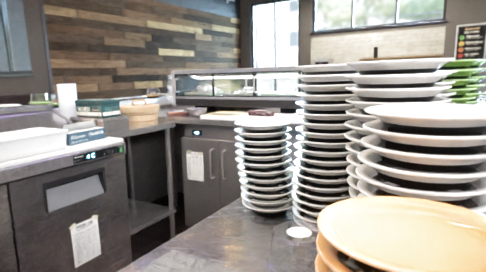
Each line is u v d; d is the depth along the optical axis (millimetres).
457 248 285
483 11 5657
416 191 383
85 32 4682
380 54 6483
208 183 2606
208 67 6960
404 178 402
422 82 521
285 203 945
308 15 7043
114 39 5064
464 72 762
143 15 5491
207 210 2651
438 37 5996
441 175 370
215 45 7115
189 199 2726
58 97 2362
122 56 5199
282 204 937
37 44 4332
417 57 5977
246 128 909
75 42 4569
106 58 4977
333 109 740
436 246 288
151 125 2434
